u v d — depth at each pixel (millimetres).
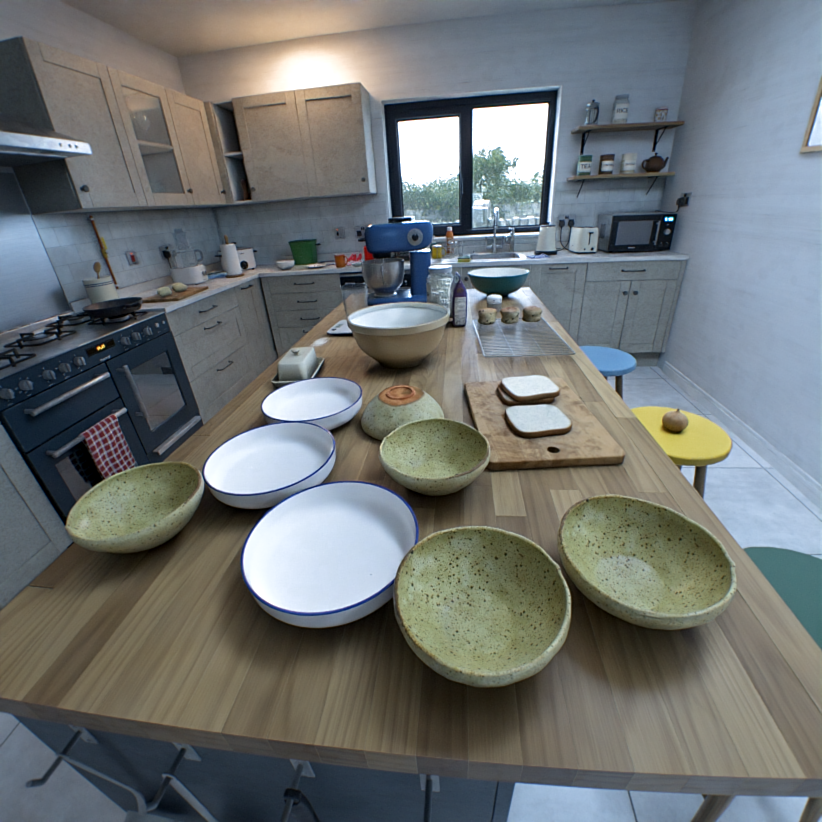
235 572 509
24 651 420
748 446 2198
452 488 562
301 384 945
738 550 488
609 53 2740
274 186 3117
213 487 588
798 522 1672
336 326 1487
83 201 1936
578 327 3136
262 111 2874
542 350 1178
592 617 425
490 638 400
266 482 664
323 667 395
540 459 661
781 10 1853
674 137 2930
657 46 2688
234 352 2875
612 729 331
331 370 1133
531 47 2775
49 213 2013
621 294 2980
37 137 1538
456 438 687
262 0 2306
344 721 350
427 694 367
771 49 1941
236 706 365
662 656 382
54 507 1570
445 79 2923
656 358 3257
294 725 349
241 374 2982
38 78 1678
